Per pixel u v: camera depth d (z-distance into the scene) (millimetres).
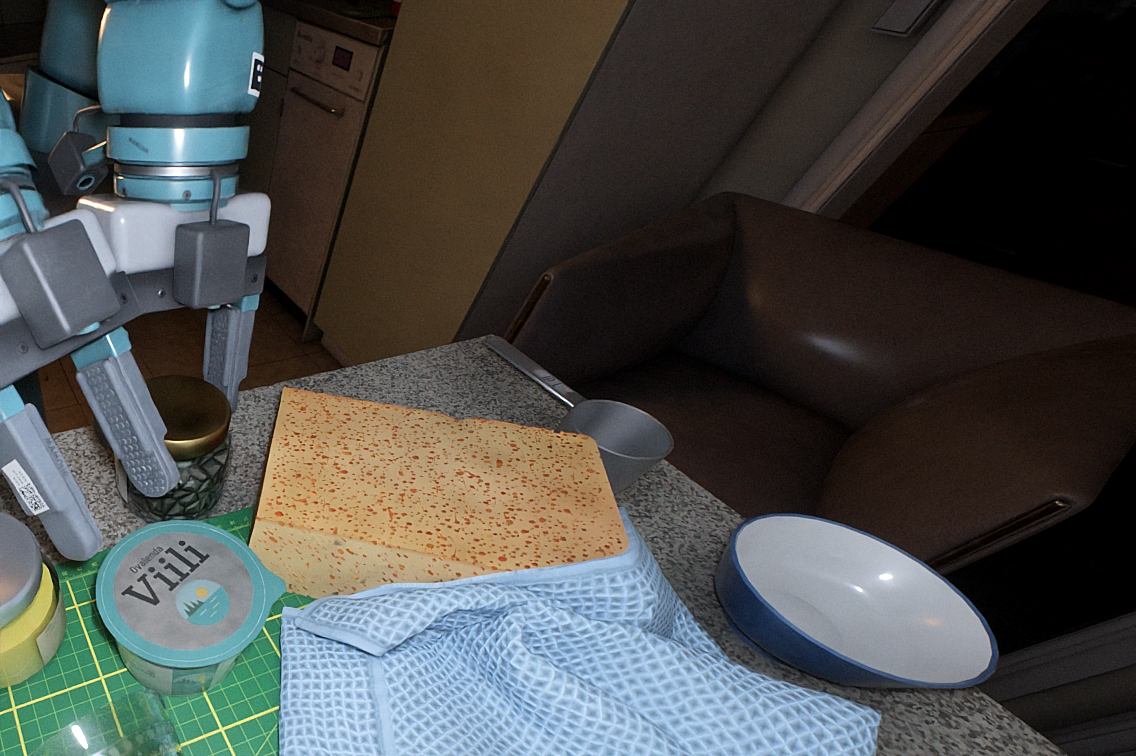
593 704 234
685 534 364
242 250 262
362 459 315
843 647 301
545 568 257
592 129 1087
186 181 247
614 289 1004
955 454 759
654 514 375
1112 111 1622
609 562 251
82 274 198
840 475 912
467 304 1368
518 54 1103
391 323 1629
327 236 1795
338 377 473
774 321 1093
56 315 193
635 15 942
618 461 357
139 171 249
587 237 1312
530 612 254
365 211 1607
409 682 272
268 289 2327
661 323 1085
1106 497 1581
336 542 285
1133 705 964
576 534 278
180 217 259
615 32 955
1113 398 732
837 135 1097
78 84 489
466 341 507
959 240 1924
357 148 1580
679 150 1202
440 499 294
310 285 1950
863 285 1015
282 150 1896
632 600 253
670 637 298
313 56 1605
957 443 771
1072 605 1358
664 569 346
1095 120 1798
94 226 228
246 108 247
